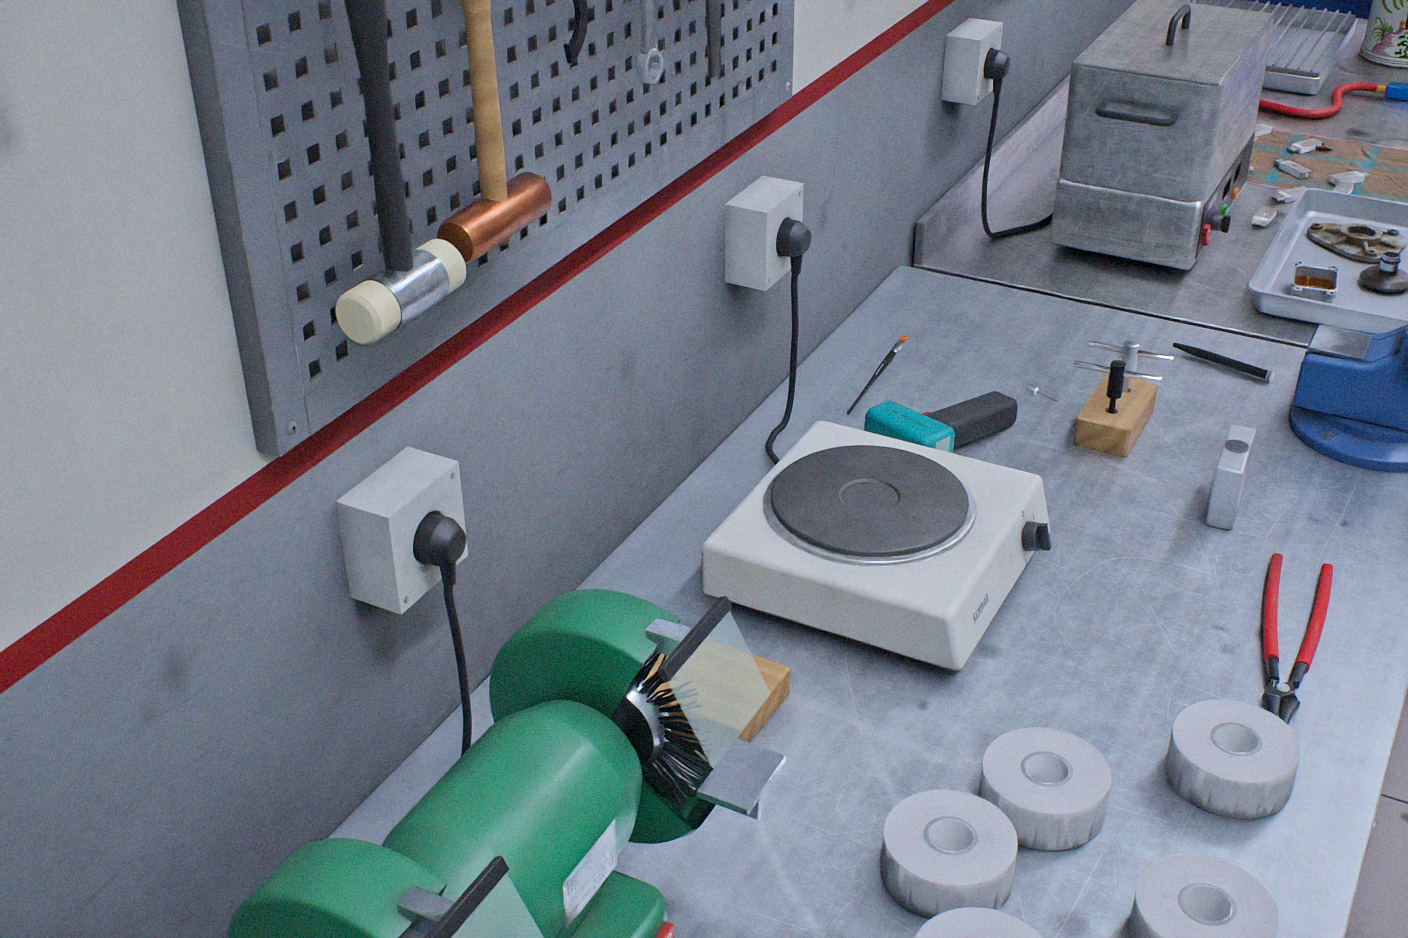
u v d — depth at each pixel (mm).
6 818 939
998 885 1150
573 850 999
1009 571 1460
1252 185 2360
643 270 1477
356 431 1148
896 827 1183
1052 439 1719
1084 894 1178
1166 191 2051
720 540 1441
